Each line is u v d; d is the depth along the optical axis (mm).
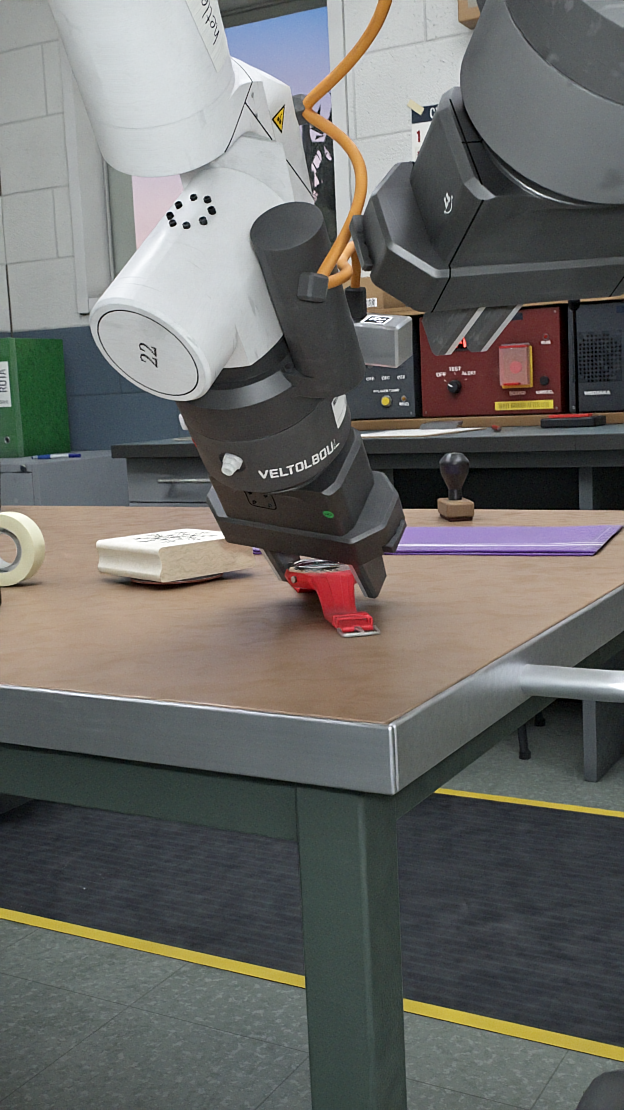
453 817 2482
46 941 2005
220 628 722
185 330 546
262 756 533
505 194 422
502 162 424
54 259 3968
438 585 838
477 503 3311
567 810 2491
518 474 3242
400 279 464
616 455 2493
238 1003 1772
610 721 2735
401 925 1998
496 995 1757
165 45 473
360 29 3335
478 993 1765
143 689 581
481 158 427
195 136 507
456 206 433
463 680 571
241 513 726
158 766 614
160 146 506
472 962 1860
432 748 536
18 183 3993
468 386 3079
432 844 2342
